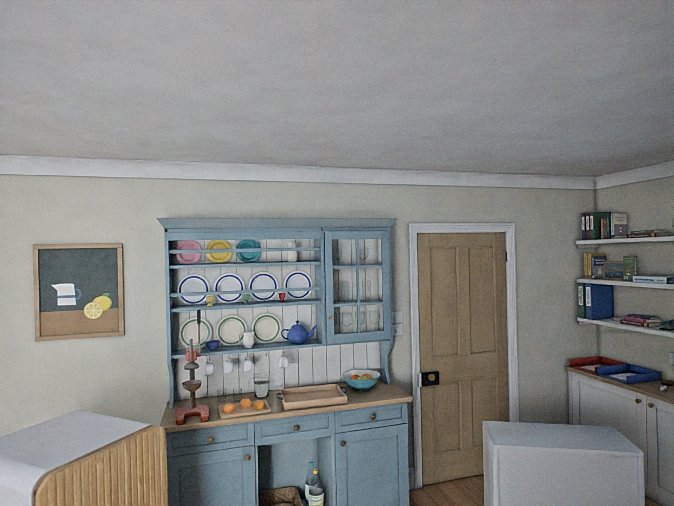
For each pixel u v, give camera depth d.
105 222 2.744
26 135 2.141
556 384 3.711
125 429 1.850
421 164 3.063
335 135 2.265
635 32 1.251
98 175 2.725
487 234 3.527
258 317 2.954
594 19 1.175
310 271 3.114
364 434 2.732
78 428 1.873
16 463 1.565
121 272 2.749
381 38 1.253
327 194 3.151
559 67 1.480
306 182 3.108
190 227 2.650
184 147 2.443
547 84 1.630
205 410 2.544
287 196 3.070
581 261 3.791
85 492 1.577
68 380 2.683
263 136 2.254
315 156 2.740
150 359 2.815
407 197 3.329
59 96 1.641
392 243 3.293
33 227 2.634
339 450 2.685
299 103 1.775
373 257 3.207
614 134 2.370
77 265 2.689
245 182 2.988
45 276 2.640
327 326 2.875
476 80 1.577
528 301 3.635
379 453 2.768
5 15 1.093
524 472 2.366
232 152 2.585
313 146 2.485
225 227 2.709
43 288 2.637
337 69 1.456
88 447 1.681
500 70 1.494
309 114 1.917
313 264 2.892
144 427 1.872
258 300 2.936
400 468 2.799
